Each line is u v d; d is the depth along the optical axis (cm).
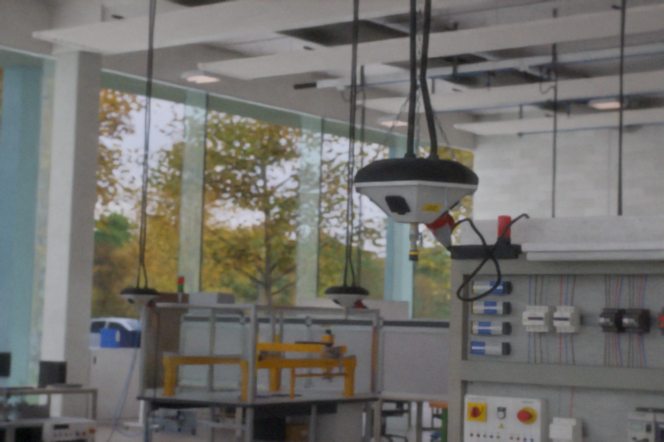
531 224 405.9
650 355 378.4
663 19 1535.4
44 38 1712.2
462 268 410.4
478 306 408.3
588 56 1813.6
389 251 2861.3
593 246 375.1
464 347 412.4
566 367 387.1
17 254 2022.6
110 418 1886.1
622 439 381.1
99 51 1786.6
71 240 1828.5
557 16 1889.2
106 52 1860.5
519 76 2190.9
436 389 1538.7
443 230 361.7
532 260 390.8
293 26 1668.6
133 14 1801.9
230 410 1882.1
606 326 380.0
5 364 1313.2
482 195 2763.9
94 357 1867.3
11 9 1830.9
